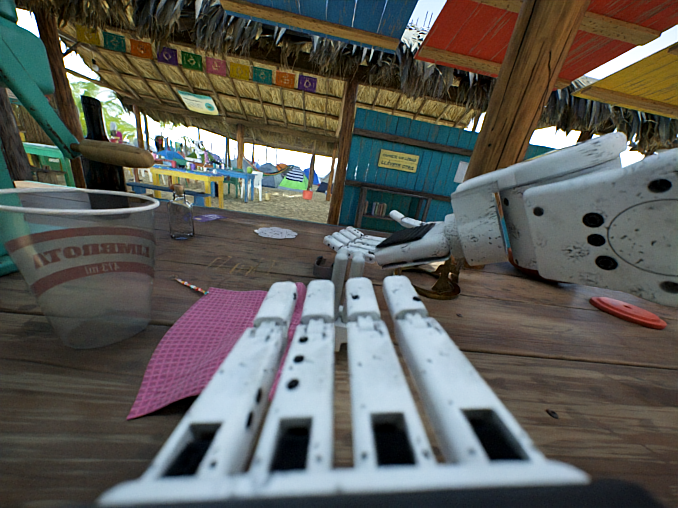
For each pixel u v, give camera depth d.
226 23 2.136
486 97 2.656
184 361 0.179
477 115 5.780
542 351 0.272
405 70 2.418
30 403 0.138
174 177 4.254
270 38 2.409
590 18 0.994
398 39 1.267
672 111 1.511
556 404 0.200
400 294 0.099
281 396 0.054
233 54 2.691
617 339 0.329
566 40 0.396
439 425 0.050
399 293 0.100
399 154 3.232
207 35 2.101
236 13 1.260
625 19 0.999
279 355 0.079
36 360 0.163
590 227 0.135
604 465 0.157
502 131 0.456
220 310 0.247
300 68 2.770
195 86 7.081
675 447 0.179
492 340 0.276
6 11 0.235
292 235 0.571
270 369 0.069
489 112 0.477
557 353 0.273
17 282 0.239
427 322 0.083
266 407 0.157
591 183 0.128
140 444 0.127
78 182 3.030
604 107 2.561
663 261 0.113
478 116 5.775
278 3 1.161
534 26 0.404
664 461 0.167
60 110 2.757
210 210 0.686
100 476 0.113
